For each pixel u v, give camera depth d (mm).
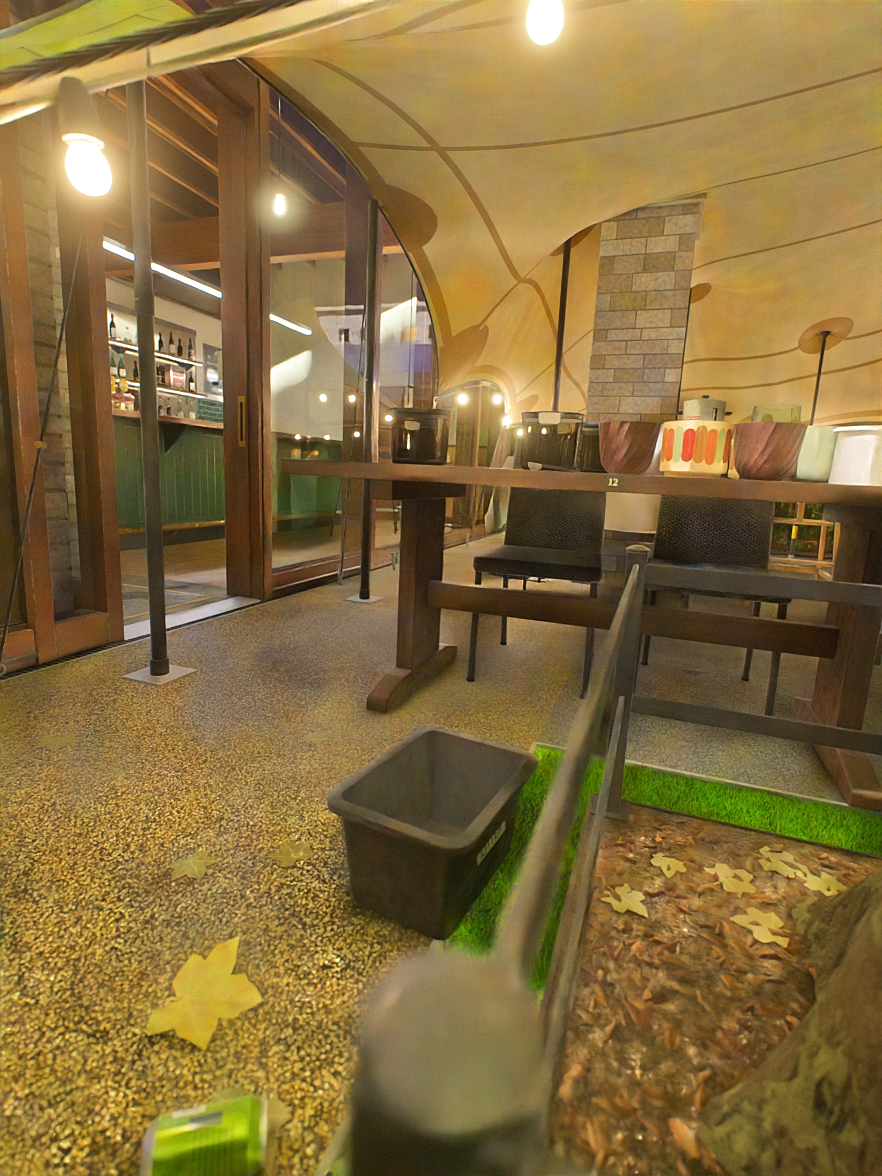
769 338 5582
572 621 1856
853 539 1578
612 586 4156
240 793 1316
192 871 1055
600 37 1399
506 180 2692
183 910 964
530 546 2404
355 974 859
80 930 913
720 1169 622
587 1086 704
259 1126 604
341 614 2987
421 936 935
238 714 1731
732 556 2149
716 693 2114
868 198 3925
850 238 4414
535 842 261
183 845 1128
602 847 1162
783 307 5265
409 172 2638
